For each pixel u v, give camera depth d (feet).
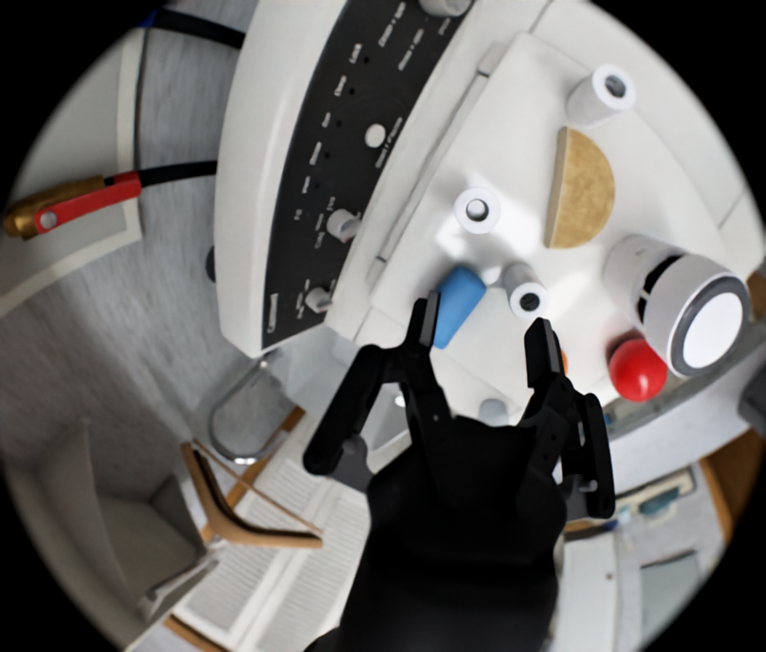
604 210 0.484
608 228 0.558
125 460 0.901
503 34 0.310
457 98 0.558
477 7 0.248
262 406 3.375
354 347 3.301
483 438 0.251
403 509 0.211
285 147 0.469
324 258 0.990
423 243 0.928
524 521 0.189
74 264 0.332
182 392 1.348
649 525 1.781
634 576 1.355
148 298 0.767
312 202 0.697
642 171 0.366
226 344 1.652
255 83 0.323
